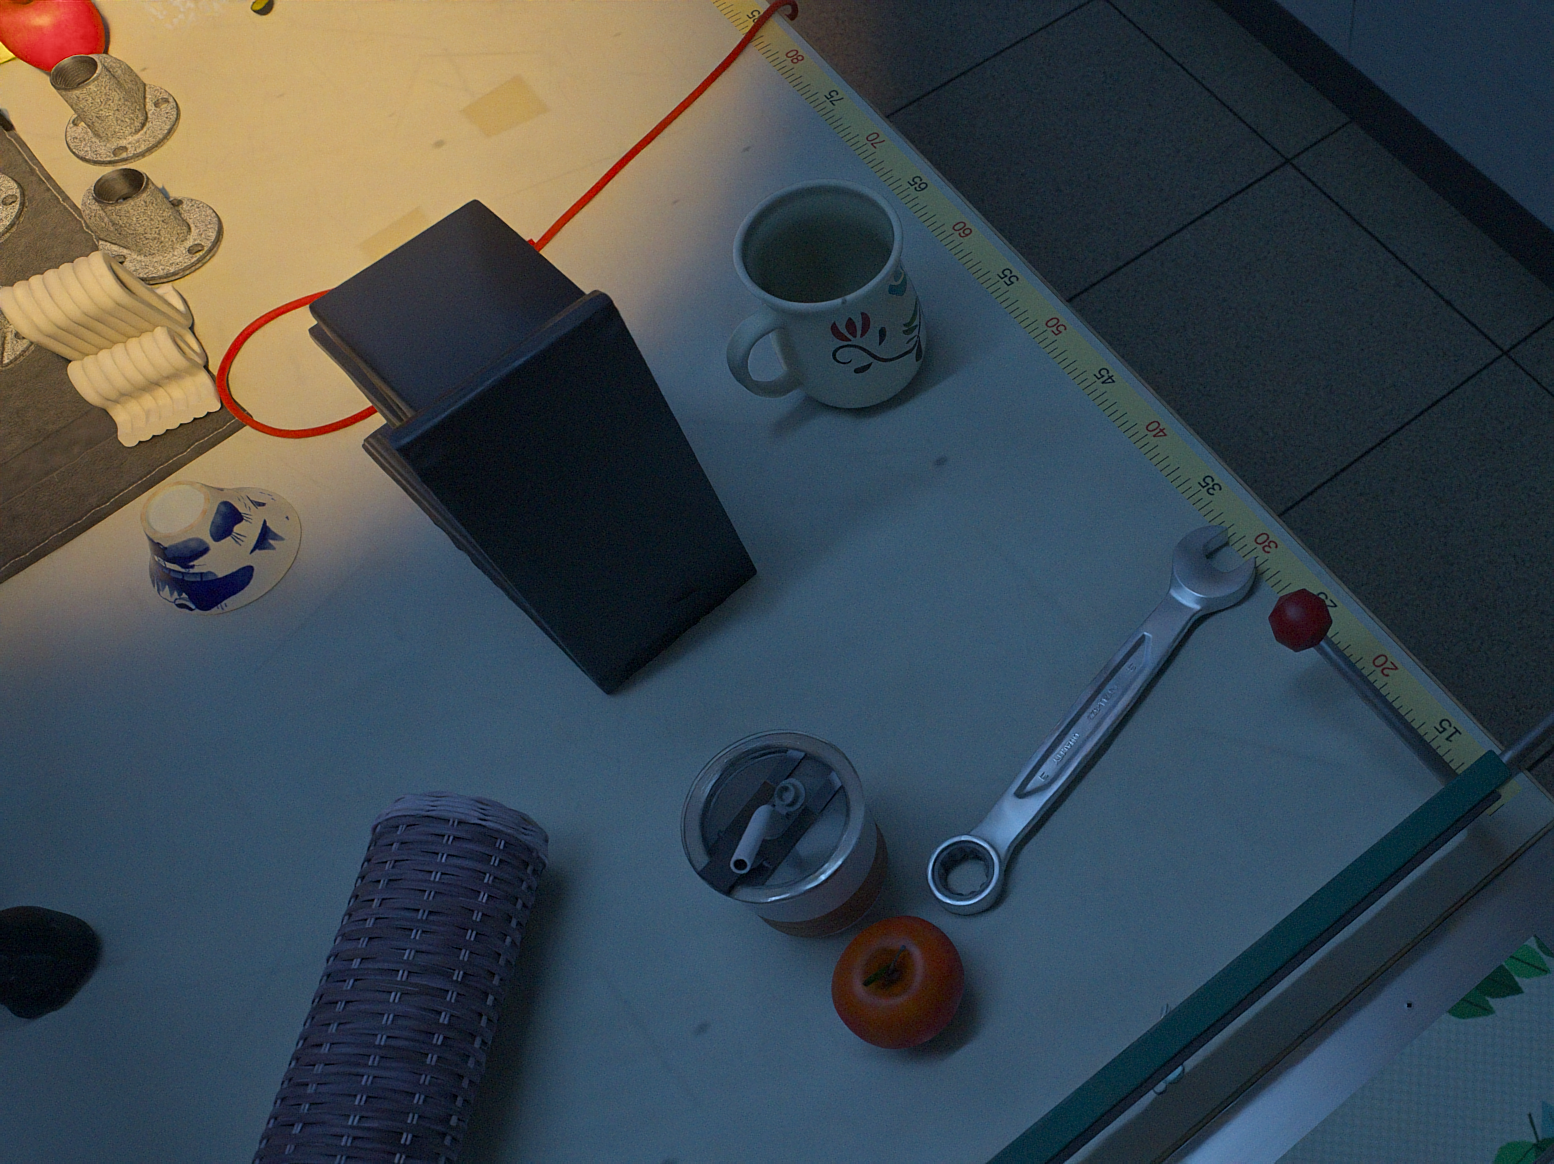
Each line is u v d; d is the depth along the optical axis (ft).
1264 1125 2.247
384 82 3.233
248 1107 2.272
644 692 2.577
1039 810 2.430
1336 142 6.818
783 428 2.820
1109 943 2.374
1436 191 6.670
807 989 2.345
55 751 2.538
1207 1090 2.271
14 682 2.596
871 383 2.734
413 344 2.047
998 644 2.613
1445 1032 2.304
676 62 3.253
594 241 3.029
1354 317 6.370
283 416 2.843
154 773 2.518
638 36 3.289
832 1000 2.337
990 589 2.662
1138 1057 2.016
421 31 3.302
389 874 2.157
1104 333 6.343
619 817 2.476
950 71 7.040
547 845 2.372
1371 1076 2.278
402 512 2.745
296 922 2.400
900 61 7.072
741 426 2.823
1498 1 5.636
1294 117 6.888
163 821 2.479
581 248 3.021
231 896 2.421
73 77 3.081
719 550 2.544
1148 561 2.685
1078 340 2.903
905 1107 2.263
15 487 2.758
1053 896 2.409
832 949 2.373
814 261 2.788
